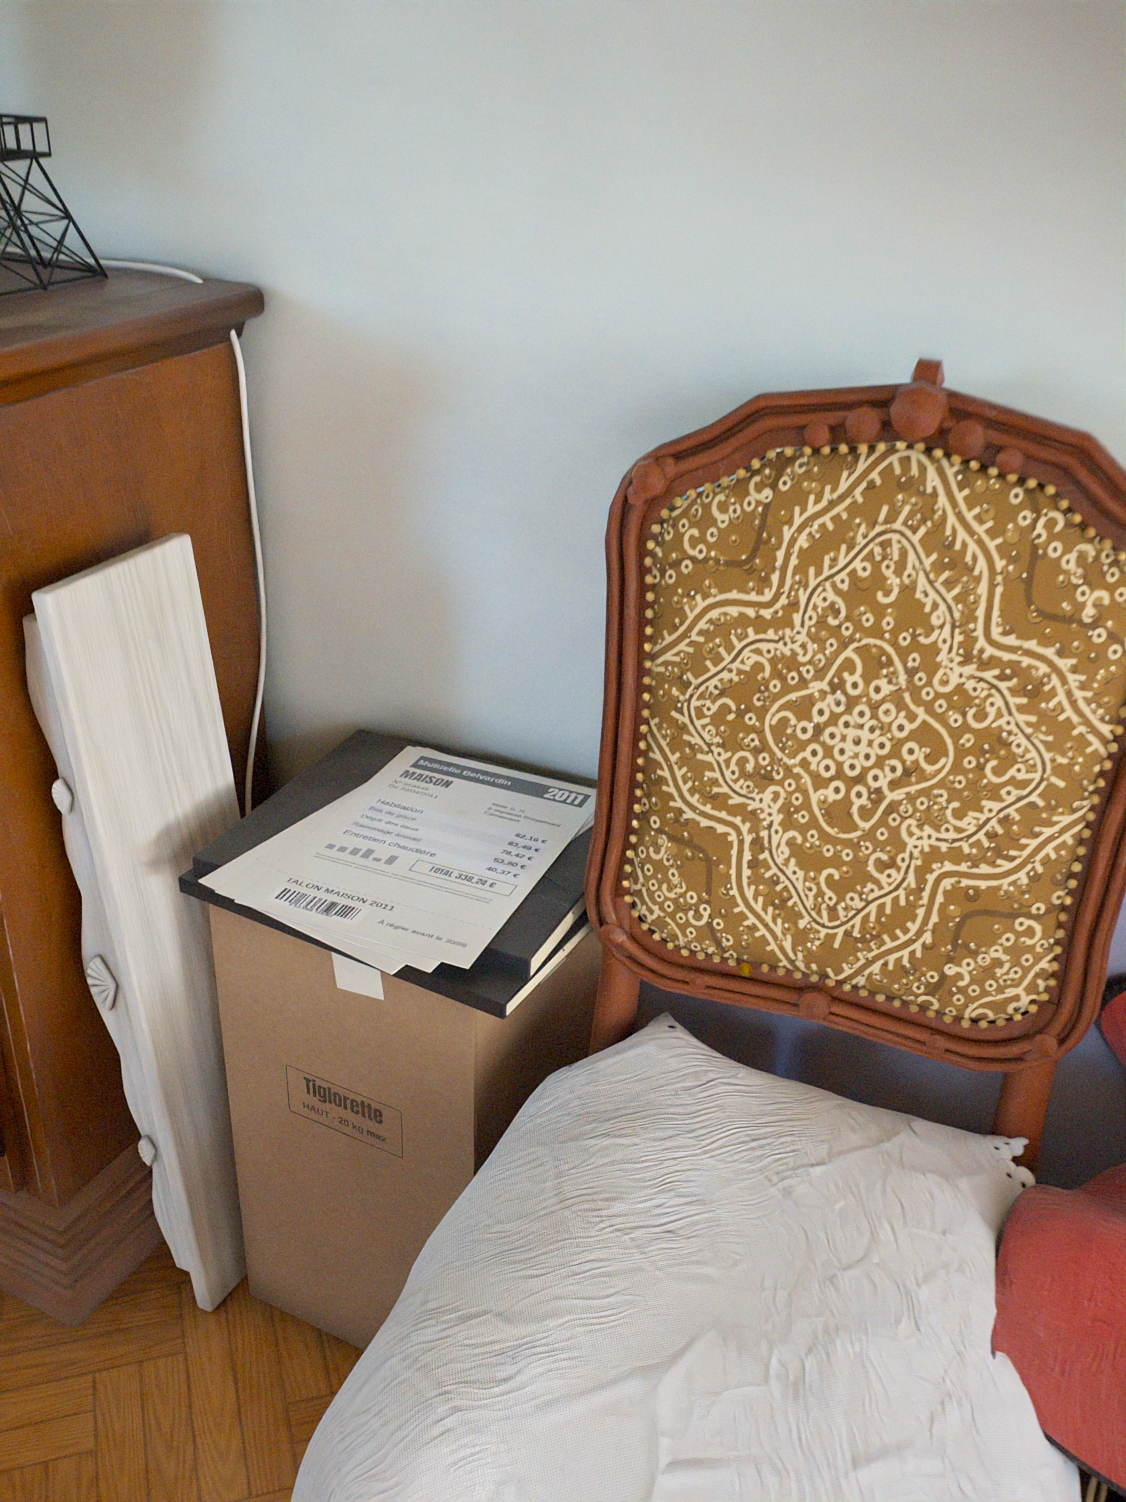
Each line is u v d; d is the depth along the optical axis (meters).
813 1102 1.108
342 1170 1.326
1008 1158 1.073
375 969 1.189
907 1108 1.361
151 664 1.244
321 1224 1.377
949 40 0.973
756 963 1.130
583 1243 0.960
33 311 1.190
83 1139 1.438
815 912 1.078
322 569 1.427
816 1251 0.960
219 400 1.347
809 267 1.080
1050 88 0.957
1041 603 0.965
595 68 1.094
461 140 1.170
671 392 1.174
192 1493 1.294
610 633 1.098
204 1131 1.408
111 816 1.230
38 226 1.320
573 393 1.216
